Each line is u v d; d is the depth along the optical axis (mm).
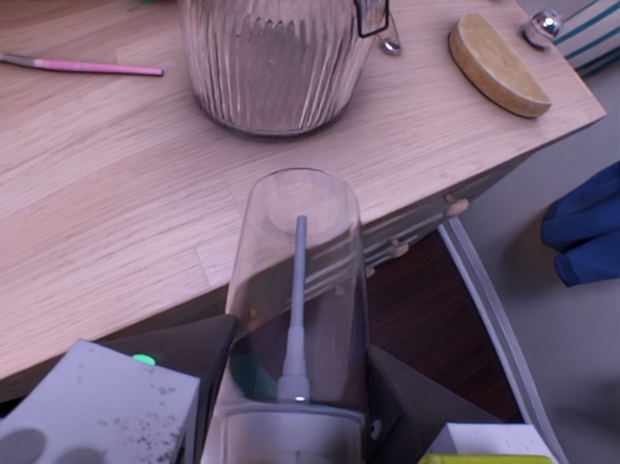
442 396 85
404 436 70
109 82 257
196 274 222
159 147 245
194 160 245
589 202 562
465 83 309
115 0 289
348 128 270
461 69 312
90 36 271
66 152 233
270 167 251
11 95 241
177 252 225
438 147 278
